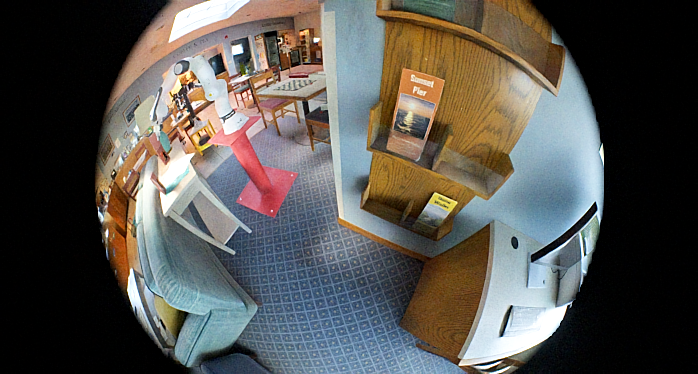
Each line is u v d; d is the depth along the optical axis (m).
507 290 0.256
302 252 1.099
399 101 0.345
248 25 3.021
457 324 0.306
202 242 0.822
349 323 0.766
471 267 0.460
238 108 2.967
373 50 0.309
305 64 5.994
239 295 0.625
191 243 0.580
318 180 1.548
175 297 0.176
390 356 0.568
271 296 0.852
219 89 0.612
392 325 0.741
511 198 0.354
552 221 0.236
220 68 3.364
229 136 0.839
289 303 0.836
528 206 0.314
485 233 0.477
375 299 0.880
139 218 0.267
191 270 0.355
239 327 0.484
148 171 0.498
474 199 0.461
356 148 0.598
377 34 0.270
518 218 0.370
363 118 0.486
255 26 3.294
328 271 1.015
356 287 0.941
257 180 1.263
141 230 0.233
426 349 0.478
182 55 1.619
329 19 0.272
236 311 0.487
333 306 0.848
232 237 1.118
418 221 0.625
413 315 0.666
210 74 0.532
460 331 0.263
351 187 0.810
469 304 0.329
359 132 0.536
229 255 1.008
